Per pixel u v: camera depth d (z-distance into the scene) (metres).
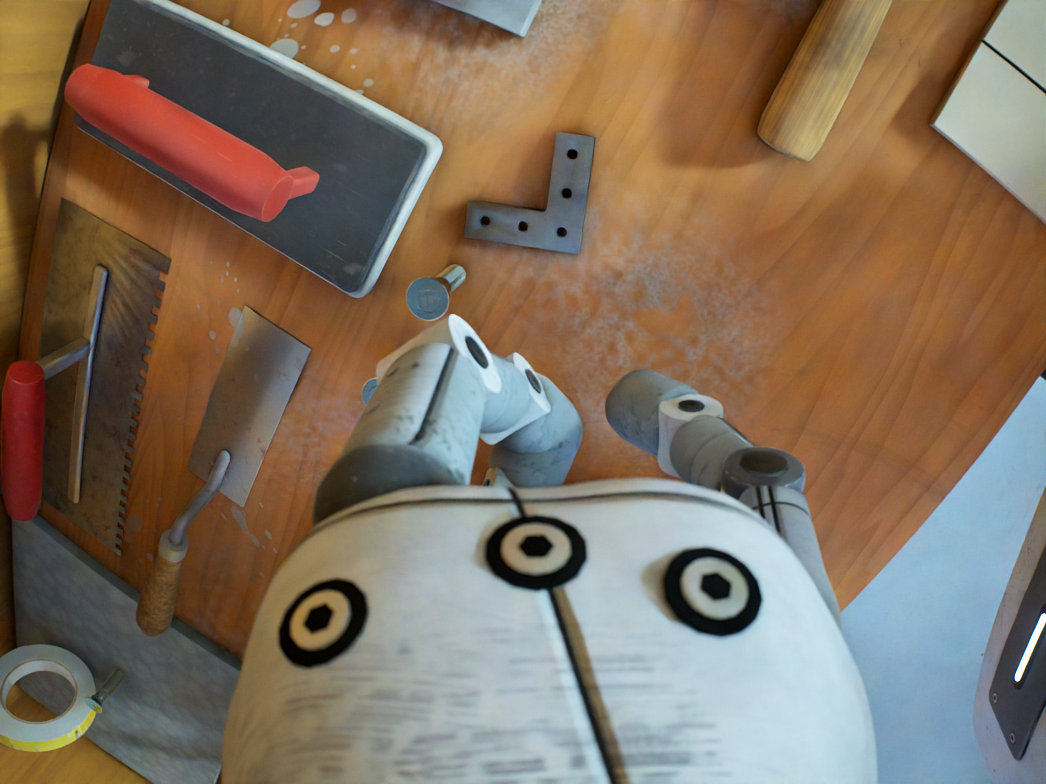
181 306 0.419
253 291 0.404
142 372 0.446
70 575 0.542
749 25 0.298
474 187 0.357
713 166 0.330
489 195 0.357
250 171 0.296
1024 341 0.327
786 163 0.322
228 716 0.069
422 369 0.095
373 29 0.331
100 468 0.490
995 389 0.341
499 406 0.122
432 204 0.364
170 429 0.460
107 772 0.703
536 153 0.344
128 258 0.412
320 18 0.331
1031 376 0.333
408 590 0.053
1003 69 0.270
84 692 0.567
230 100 0.341
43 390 0.387
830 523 0.393
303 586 0.057
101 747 0.676
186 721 0.593
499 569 0.054
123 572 0.537
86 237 0.412
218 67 0.335
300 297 0.400
